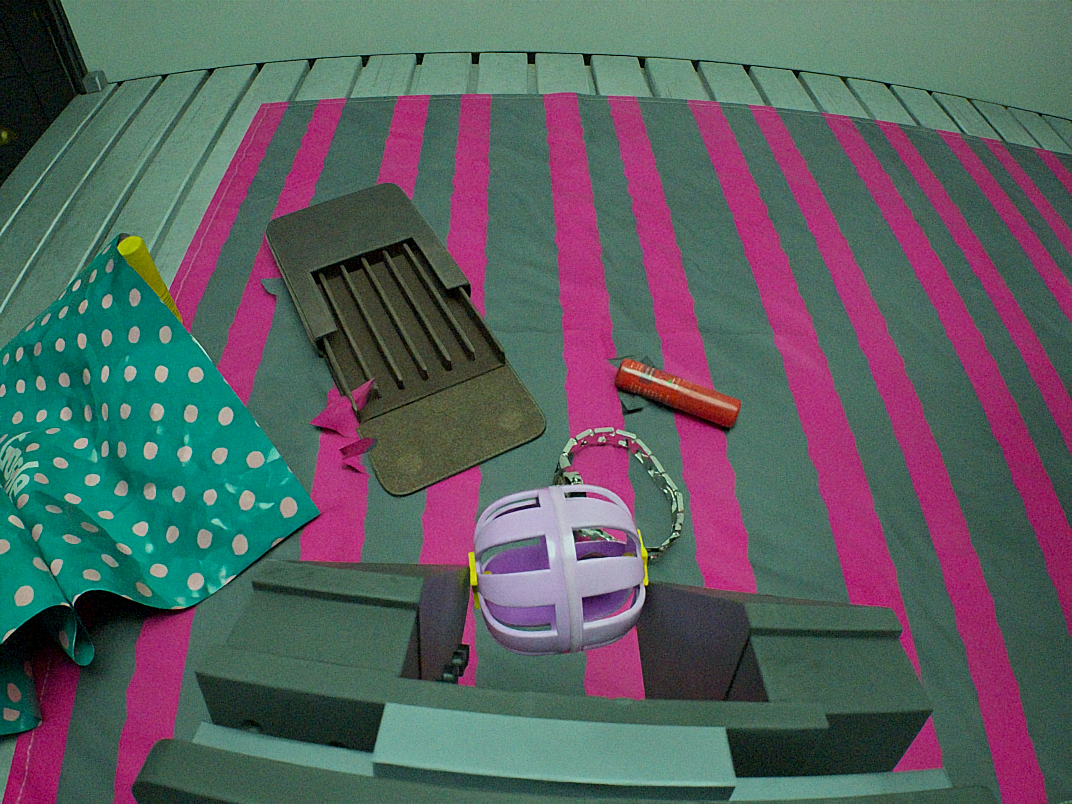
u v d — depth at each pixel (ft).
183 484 0.987
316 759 0.228
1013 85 1.983
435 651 0.370
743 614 0.309
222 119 1.722
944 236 1.508
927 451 1.121
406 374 1.163
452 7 1.837
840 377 1.216
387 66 1.899
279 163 1.570
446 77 1.855
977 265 1.452
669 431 1.128
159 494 0.993
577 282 1.326
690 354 1.233
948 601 0.951
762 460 1.100
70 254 1.371
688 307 1.306
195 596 0.913
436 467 1.060
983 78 1.975
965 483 1.083
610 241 1.411
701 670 0.367
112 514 0.969
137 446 1.006
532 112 1.734
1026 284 1.426
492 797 0.205
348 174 1.541
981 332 1.313
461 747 0.222
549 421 1.132
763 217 1.497
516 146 1.628
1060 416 1.183
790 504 1.051
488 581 0.502
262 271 1.331
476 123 1.691
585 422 1.131
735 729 0.238
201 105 1.771
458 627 0.510
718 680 0.333
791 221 1.495
